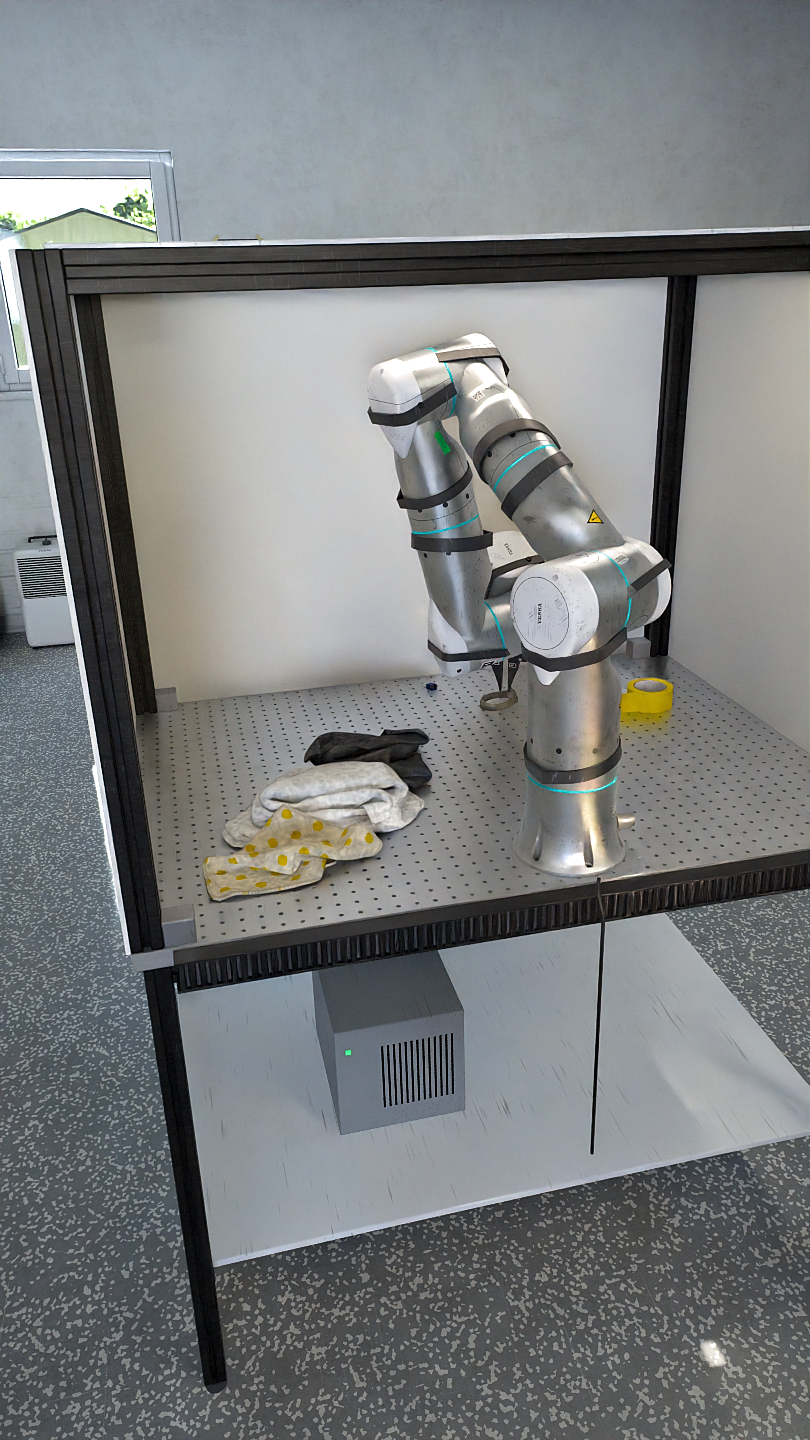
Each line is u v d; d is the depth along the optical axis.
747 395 1.794
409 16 4.556
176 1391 1.605
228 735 1.878
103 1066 2.265
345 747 1.708
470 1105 1.816
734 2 4.827
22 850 3.147
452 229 4.915
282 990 2.124
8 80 4.326
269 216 4.723
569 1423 1.544
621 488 2.075
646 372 1.998
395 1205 1.627
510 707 1.960
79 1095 2.187
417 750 1.792
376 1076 1.730
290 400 1.863
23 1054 2.310
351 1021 1.702
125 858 1.217
